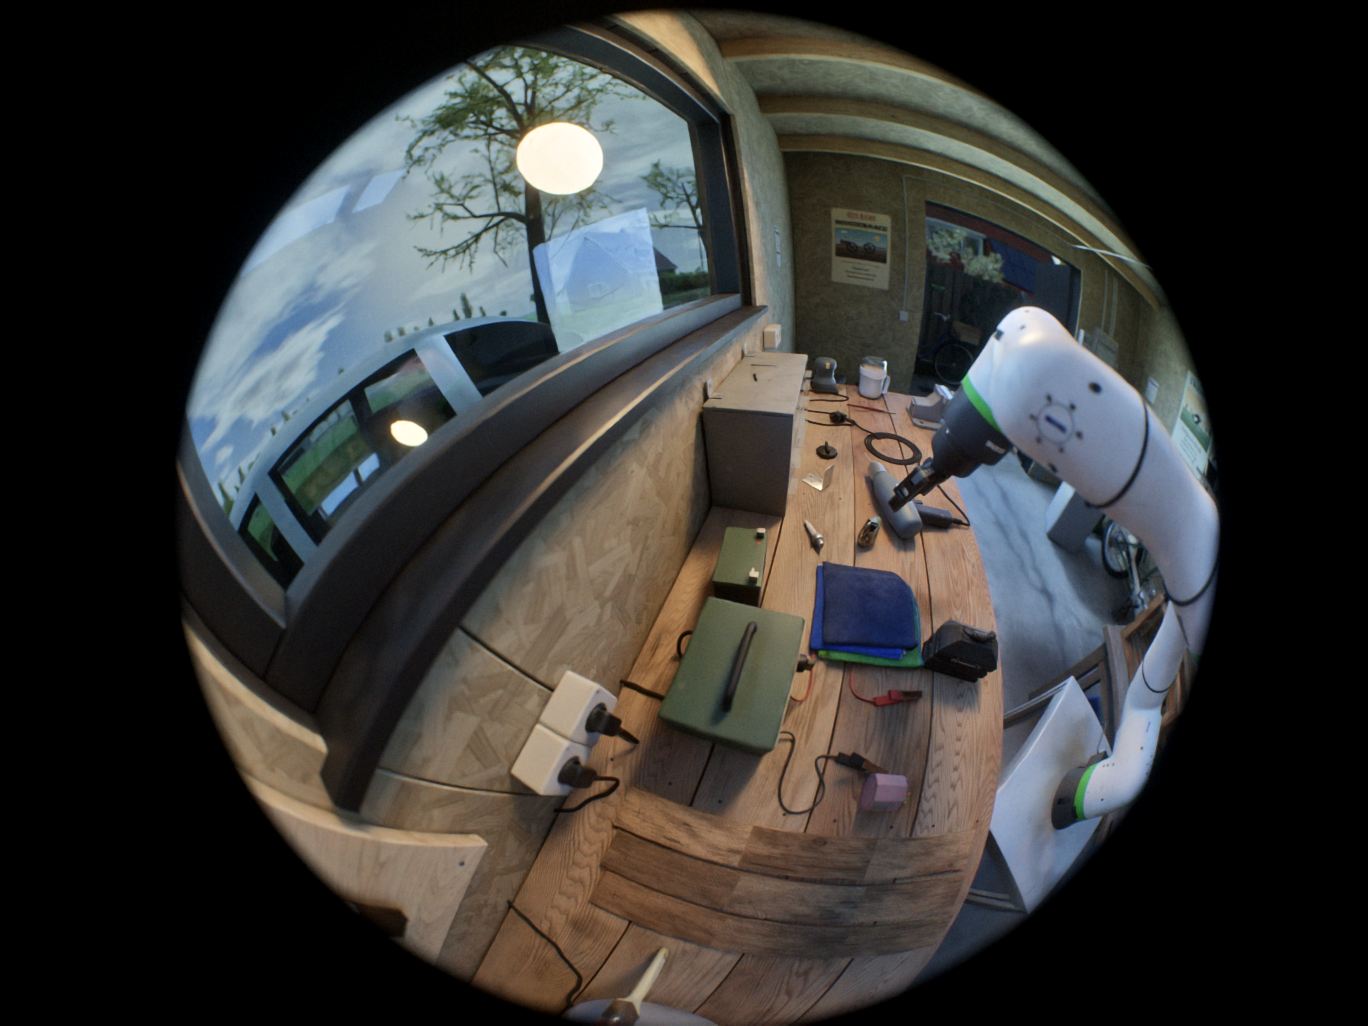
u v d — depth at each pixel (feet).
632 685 1.395
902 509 1.776
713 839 0.827
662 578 1.714
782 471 1.862
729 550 1.610
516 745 0.763
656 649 1.548
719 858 0.758
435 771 0.456
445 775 0.483
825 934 0.361
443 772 0.480
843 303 5.824
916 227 3.661
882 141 1.925
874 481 2.110
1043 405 0.343
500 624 0.717
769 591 1.724
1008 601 3.916
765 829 0.835
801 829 0.827
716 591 1.554
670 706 0.996
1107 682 1.058
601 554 1.135
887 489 1.938
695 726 0.936
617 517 1.197
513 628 0.763
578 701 0.908
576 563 1.004
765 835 0.815
